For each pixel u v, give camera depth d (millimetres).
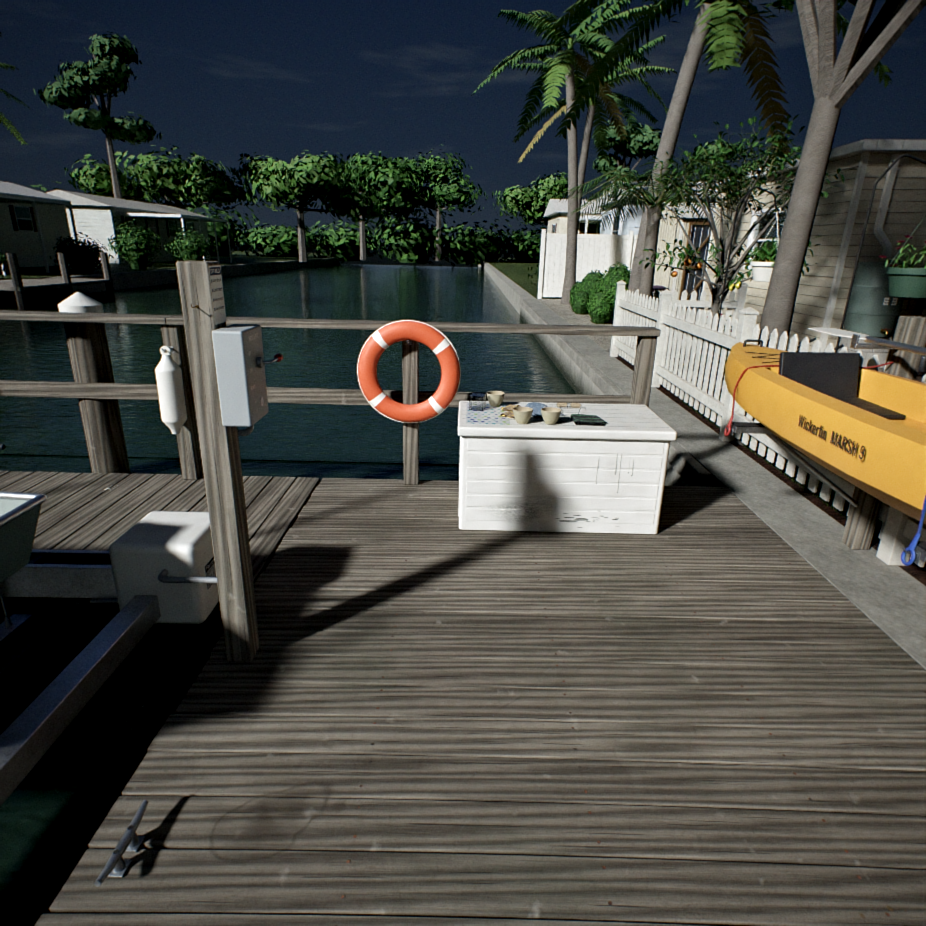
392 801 1609
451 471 5593
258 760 1728
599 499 3082
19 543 1864
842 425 2011
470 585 2635
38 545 2902
